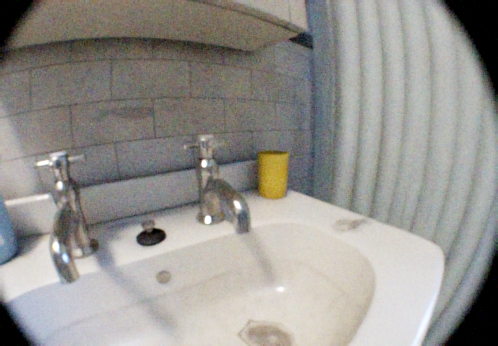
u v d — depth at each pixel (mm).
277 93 495
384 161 391
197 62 366
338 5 384
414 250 201
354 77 417
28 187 235
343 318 215
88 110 278
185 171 382
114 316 208
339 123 484
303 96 551
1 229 154
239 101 439
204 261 280
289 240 326
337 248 266
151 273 237
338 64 455
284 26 289
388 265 187
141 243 249
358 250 232
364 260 217
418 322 104
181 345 224
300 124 565
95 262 205
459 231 250
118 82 296
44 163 179
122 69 293
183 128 382
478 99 190
